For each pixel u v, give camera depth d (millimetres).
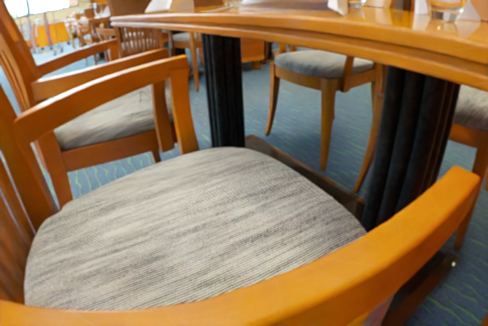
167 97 954
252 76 3122
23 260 401
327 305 127
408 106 575
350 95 2486
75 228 412
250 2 528
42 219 459
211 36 1163
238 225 413
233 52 1236
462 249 941
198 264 353
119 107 889
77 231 406
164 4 1011
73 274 336
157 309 127
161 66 579
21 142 405
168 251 372
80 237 395
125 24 1012
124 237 395
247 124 1993
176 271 344
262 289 131
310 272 136
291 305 122
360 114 2098
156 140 872
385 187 691
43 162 778
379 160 680
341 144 1696
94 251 371
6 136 387
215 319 120
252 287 133
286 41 362
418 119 568
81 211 449
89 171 1535
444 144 622
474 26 397
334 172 1441
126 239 392
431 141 565
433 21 387
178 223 420
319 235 391
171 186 503
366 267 134
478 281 810
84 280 328
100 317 123
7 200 390
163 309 127
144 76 569
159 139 853
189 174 535
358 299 137
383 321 694
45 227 420
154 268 347
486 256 894
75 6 11006
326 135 1389
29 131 423
